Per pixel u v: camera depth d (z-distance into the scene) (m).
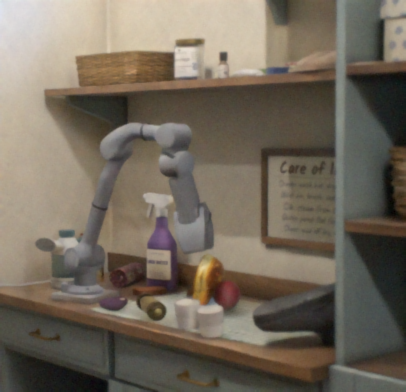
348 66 2.001
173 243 2.936
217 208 2.947
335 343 2.236
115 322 2.521
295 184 2.691
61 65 3.200
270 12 2.743
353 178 2.041
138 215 3.241
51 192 3.200
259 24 2.777
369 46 2.050
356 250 2.058
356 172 2.046
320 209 2.628
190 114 3.018
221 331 2.306
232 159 2.887
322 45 2.607
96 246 2.821
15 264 3.127
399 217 2.013
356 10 2.018
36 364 3.148
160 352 2.442
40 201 3.175
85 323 2.624
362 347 2.085
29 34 3.118
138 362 2.512
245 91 2.832
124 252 3.310
